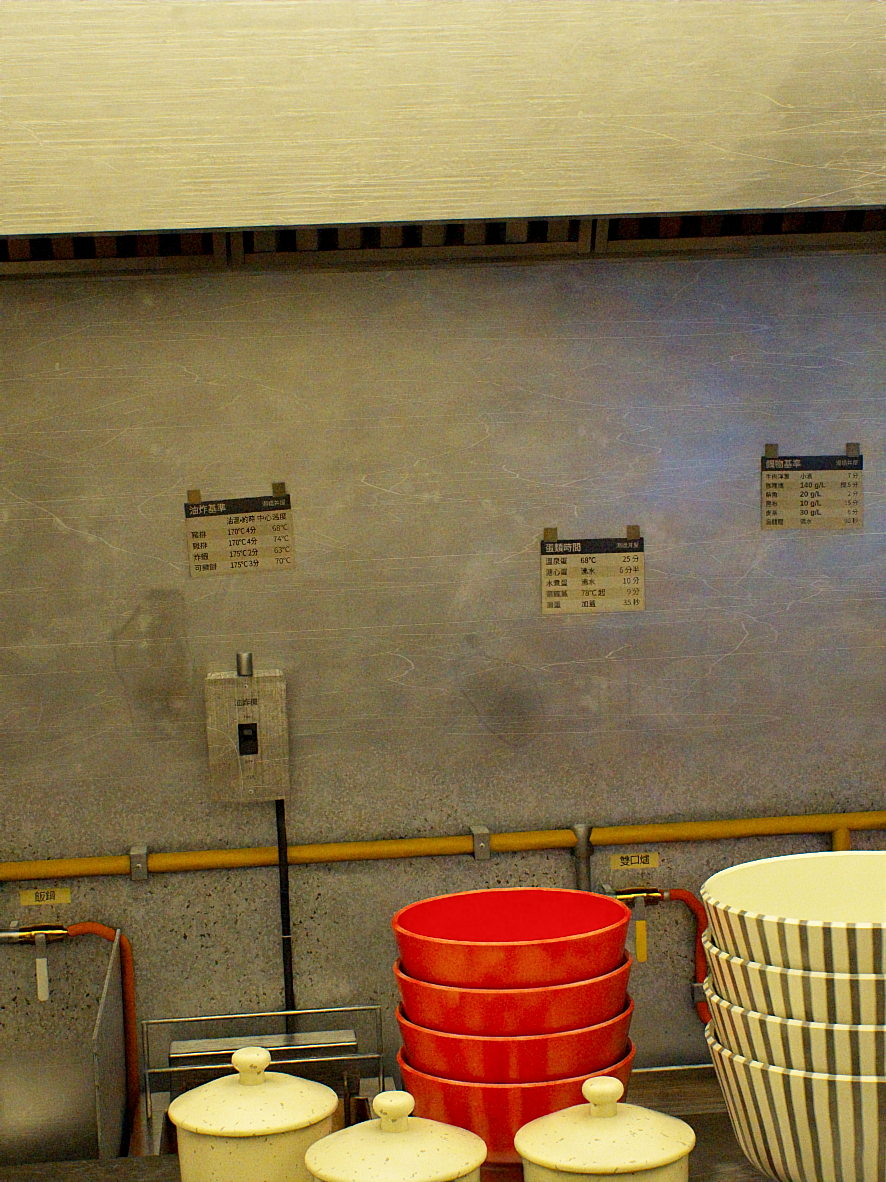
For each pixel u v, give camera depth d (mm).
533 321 3180
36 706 3160
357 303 3154
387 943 3236
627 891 3218
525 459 3195
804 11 2260
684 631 3238
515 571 3208
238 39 2210
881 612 3263
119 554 3153
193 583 3166
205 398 3146
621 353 3195
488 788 3231
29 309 3113
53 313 3116
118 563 3154
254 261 3006
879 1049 987
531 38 2237
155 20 2201
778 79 2263
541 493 3202
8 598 3144
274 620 3181
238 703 3101
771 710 3260
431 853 3184
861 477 3241
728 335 3207
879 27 2268
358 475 3175
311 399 3160
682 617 3236
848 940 985
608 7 2241
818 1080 995
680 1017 3286
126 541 3152
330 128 2226
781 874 1122
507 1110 1065
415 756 3217
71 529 3144
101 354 3127
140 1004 3210
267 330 3146
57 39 2194
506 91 2239
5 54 2191
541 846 3198
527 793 3237
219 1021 3223
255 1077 1032
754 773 3266
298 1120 1008
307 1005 3233
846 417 3233
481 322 3173
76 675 3162
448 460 3185
